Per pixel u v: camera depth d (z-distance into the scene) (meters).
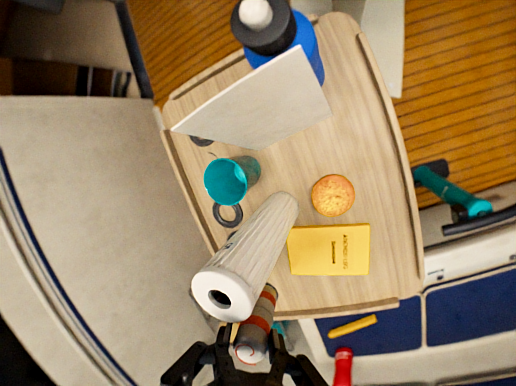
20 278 0.460
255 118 0.257
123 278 0.818
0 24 1.611
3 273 0.420
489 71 0.660
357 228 0.370
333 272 0.410
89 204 0.773
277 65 0.166
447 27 0.671
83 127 0.808
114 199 0.891
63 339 0.509
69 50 1.416
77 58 1.404
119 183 0.936
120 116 1.015
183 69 1.130
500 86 0.659
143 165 1.099
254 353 0.186
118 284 0.788
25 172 0.558
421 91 0.800
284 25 0.130
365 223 0.372
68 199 0.693
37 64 0.974
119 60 1.263
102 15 1.204
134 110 1.113
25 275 0.477
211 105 0.193
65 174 0.700
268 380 0.132
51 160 0.655
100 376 0.558
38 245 0.550
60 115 0.712
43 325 0.472
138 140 1.102
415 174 0.889
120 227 0.883
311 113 0.301
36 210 0.572
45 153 0.636
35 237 0.547
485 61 0.654
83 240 0.709
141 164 1.088
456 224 0.450
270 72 0.173
